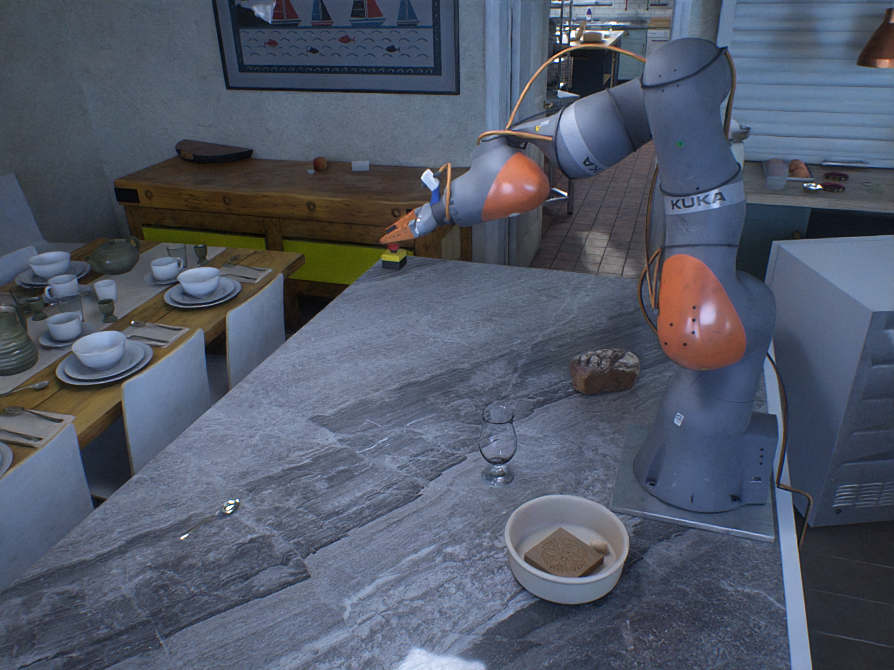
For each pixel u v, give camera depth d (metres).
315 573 1.274
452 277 2.459
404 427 1.670
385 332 2.104
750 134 3.242
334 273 3.568
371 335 2.089
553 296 2.300
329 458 1.572
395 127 3.808
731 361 1.245
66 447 1.642
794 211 2.848
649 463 1.423
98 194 4.512
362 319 2.185
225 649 1.135
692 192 1.195
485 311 2.213
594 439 1.610
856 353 2.122
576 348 1.989
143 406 1.880
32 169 4.024
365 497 1.453
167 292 2.429
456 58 3.511
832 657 1.992
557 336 2.055
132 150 4.391
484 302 2.272
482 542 1.332
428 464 1.544
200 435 1.661
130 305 2.398
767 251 2.959
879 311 2.038
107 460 2.149
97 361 1.939
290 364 1.948
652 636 1.137
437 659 1.110
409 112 3.747
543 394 1.782
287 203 3.457
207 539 1.356
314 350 2.016
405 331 2.106
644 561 1.280
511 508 1.413
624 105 1.263
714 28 3.147
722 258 1.199
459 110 3.661
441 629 1.160
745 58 3.127
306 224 3.498
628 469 1.489
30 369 2.025
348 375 1.888
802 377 2.423
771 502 1.388
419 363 1.936
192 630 1.169
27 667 1.112
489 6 3.371
